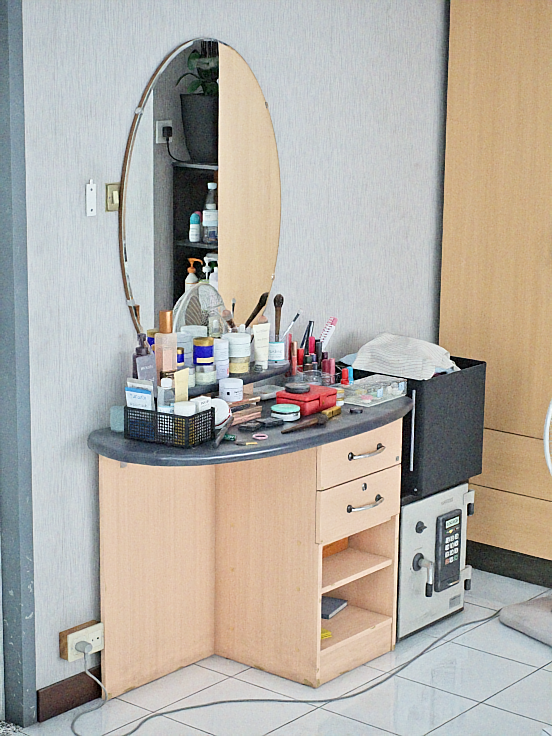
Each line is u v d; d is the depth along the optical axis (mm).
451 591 4751
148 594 4249
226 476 4363
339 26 4602
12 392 3849
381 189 4874
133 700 4194
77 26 3830
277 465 4240
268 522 4292
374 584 4539
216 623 4474
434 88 5013
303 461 4180
